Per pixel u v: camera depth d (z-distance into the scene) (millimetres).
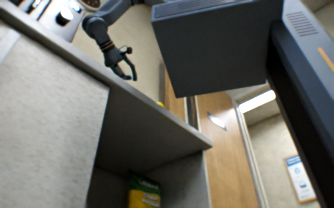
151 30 2365
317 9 2676
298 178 3190
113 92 774
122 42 1858
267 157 3623
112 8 966
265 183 3442
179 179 1053
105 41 933
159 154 1079
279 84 631
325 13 2599
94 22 896
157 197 920
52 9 772
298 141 557
